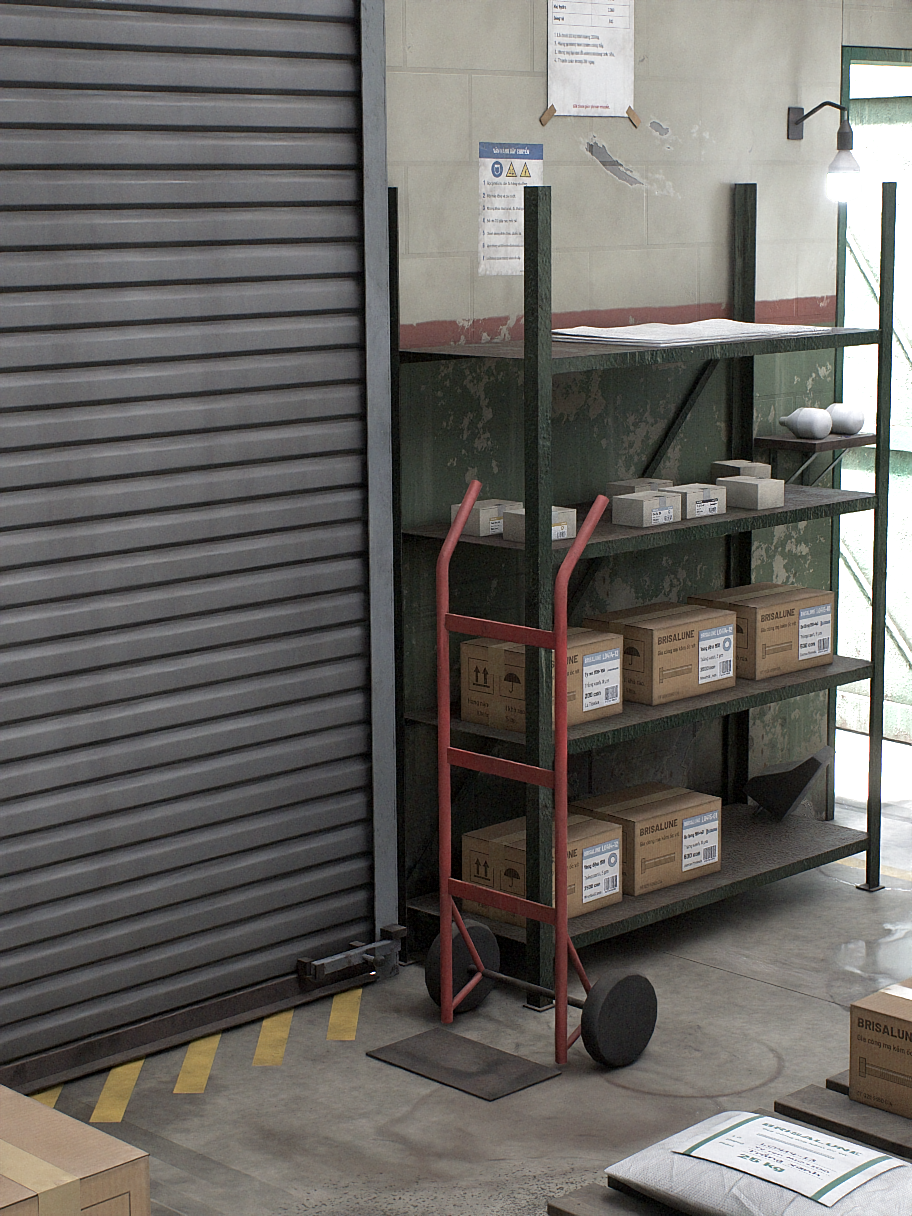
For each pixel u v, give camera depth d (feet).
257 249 15.746
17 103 14.256
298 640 16.410
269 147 15.662
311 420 16.254
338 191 16.132
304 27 15.785
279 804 16.432
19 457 14.613
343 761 16.881
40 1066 15.237
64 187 14.564
